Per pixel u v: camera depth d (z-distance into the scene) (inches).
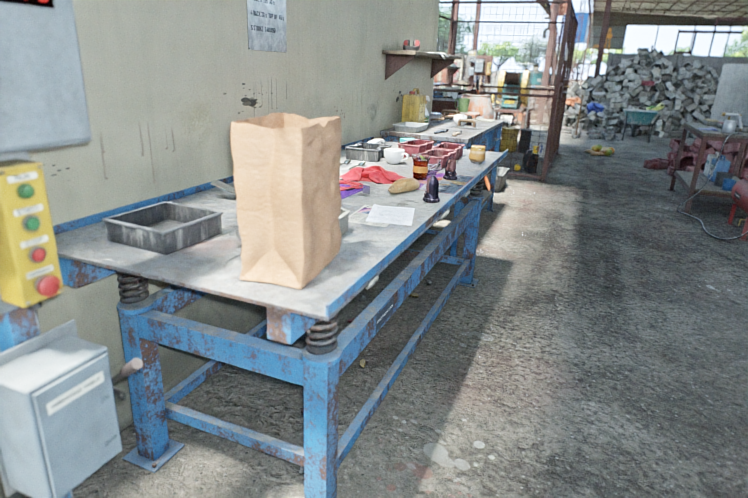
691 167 256.19
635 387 87.22
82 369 38.40
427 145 116.87
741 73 218.48
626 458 70.95
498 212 191.07
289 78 97.24
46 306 58.24
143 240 51.70
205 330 56.97
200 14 73.18
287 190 41.78
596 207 204.21
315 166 43.47
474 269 135.68
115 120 62.81
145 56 65.45
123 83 63.03
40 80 33.65
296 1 95.28
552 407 81.10
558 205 204.82
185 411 66.45
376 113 140.07
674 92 482.89
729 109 223.72
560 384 87.17
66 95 35.49
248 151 41.81
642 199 220.72
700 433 76.58
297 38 97.60
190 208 58.85
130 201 66.93
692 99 472.08
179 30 70.02
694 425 78.29
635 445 73.52
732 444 74.55
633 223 184.21
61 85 35.04
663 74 489.09
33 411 35.47
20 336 38.92
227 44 79.51
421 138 135.48
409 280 74.12
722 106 224.38
